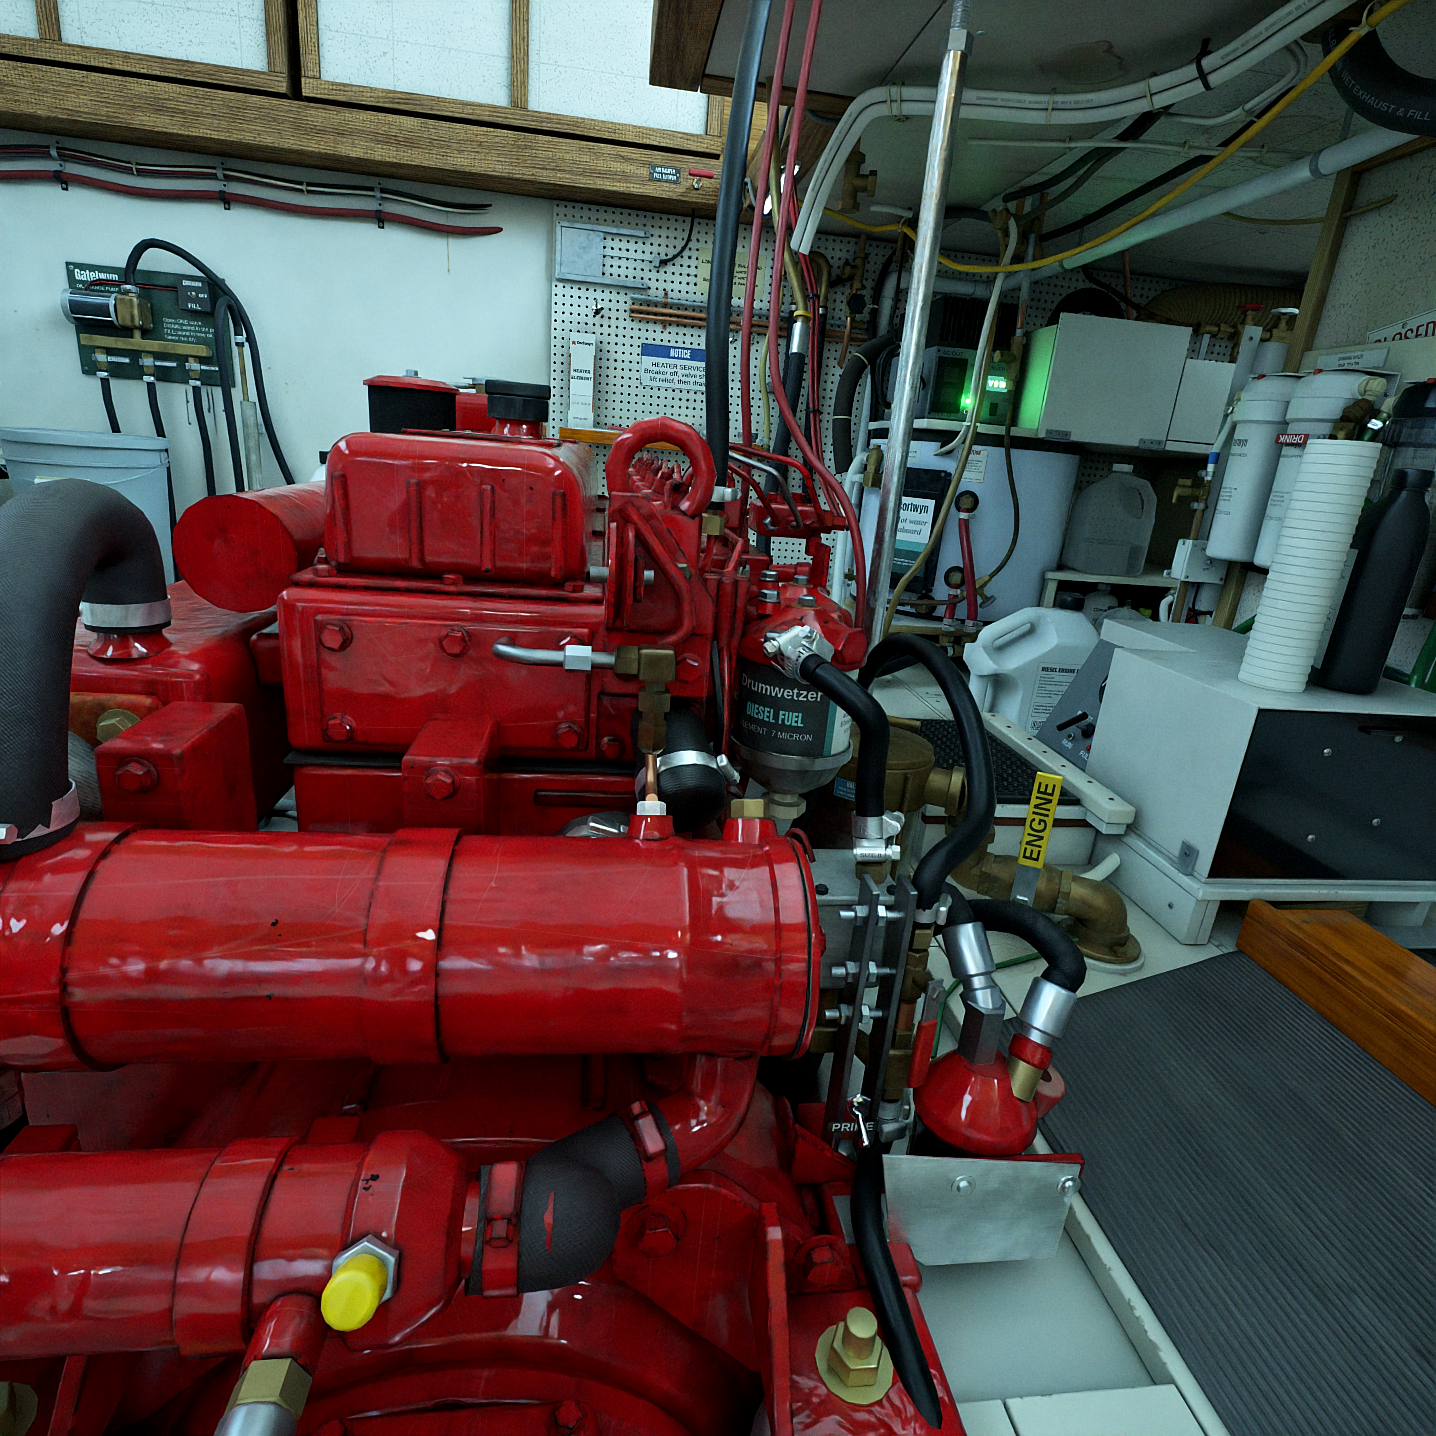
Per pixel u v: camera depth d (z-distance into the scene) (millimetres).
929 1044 494
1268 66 1081
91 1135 508
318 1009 339
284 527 502
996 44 1085
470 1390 390
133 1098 503
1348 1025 742
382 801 493
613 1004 356
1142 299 2218
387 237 1968
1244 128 1188
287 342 2012
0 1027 320
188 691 458
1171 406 1806
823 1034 537
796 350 1305
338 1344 409
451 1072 457
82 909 329
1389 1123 645
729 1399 472
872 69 1187
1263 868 865
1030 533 1878
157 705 450
